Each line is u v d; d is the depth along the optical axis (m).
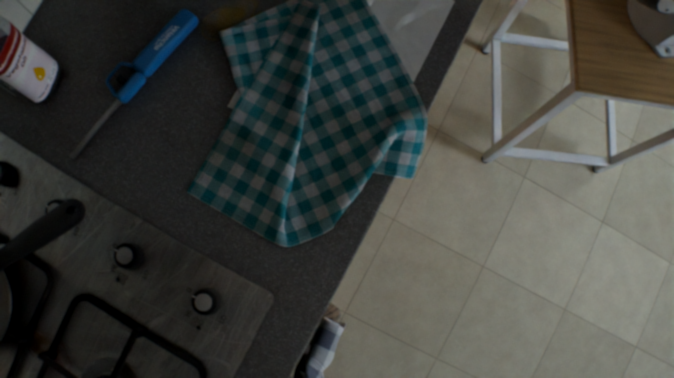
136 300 0.745
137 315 0.742
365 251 1.668
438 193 1.693
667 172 1.704
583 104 1.736
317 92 0.792
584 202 1.689
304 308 0.751
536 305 1.644
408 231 1.676
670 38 0.952
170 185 0.774
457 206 1.687
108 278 0.749
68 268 0.750
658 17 0.942
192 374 0.731
